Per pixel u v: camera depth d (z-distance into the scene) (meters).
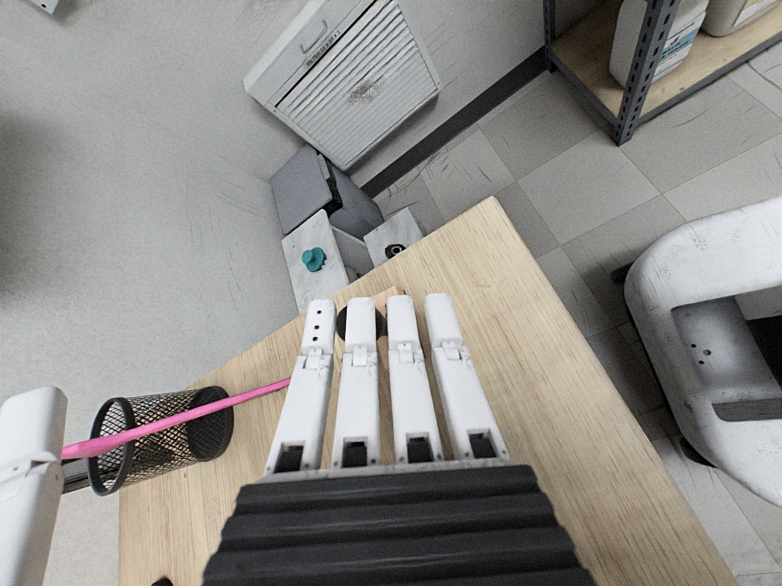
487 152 1.193
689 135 0.882
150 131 0.808
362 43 0.794
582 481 0.172
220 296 0.737
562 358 0.187
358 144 1.079
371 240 1.095
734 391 0.603
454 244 0.237
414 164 1.349
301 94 0.857
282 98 0.857
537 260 1.031
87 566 0.378
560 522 0.173
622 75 0.872
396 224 1.052
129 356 0.523
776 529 0.679
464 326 0.222
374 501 0.068
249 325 0.767
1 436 0.089
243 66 0.798
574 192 1.010
